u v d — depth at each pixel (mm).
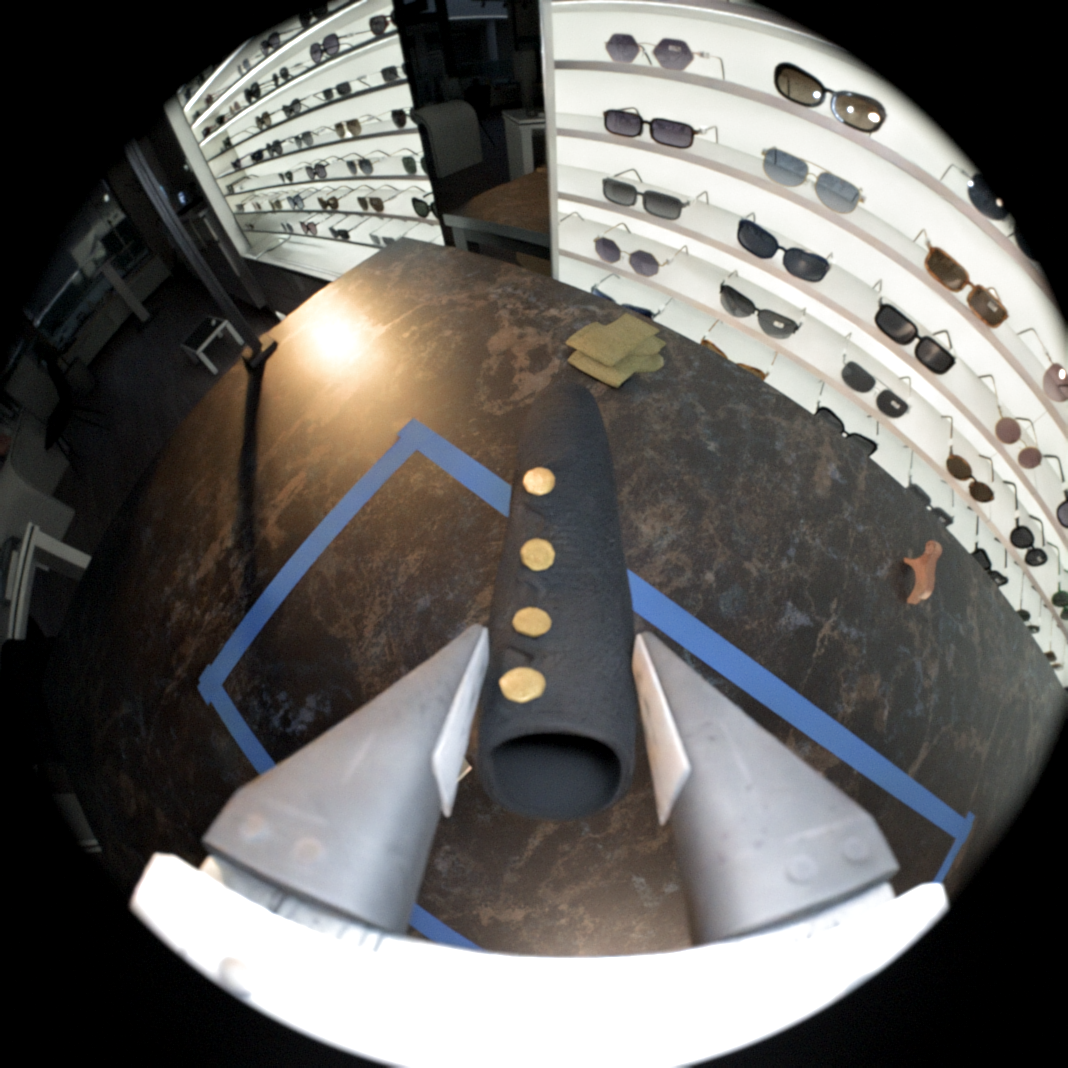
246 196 1127
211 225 1185
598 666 104
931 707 266
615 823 268
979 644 280
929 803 216
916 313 371
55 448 1501
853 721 279
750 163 332
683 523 371
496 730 89
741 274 568
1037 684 225
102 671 314
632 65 244
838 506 370
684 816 54
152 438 1603
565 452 150
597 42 289
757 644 321
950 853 170
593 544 136
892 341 349
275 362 507
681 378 444
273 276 1339
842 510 368
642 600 344
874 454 553
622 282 739
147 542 394
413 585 359
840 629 317
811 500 374
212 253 1495
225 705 310
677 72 229
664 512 377
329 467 417
